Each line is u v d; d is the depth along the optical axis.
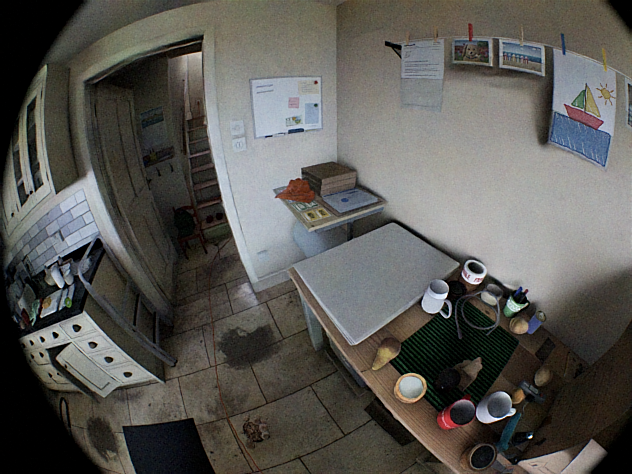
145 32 0.447
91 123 0.521
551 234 0.547
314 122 1.397
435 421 0.402
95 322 0.486
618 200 0.272
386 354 0.568
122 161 1.000
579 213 0.430
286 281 1.913
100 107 0.558
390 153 1.163
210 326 1.421
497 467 0.202
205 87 0.888
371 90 1.099
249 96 1.078
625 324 0.215
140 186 1.358
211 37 0.729
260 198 1.451
